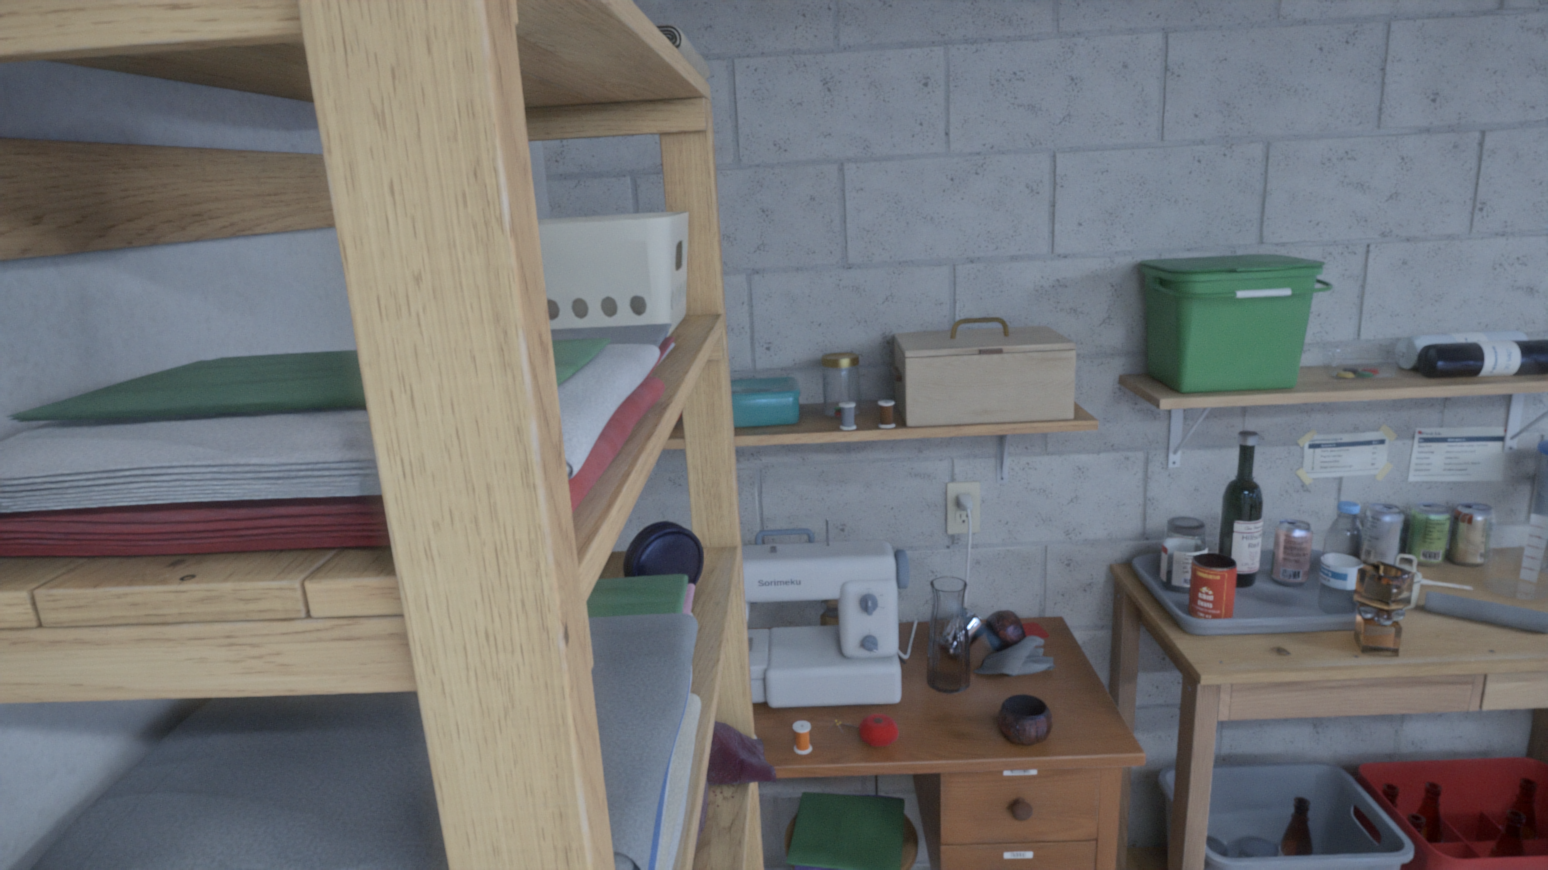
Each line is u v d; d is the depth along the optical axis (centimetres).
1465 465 186.7
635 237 94.1
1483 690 153.2
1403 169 172.0
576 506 45.9
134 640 41.5
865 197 176.1
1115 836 158.3
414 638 36.8
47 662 41.9
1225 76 168.7
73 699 42.4
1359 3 164.7
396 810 53.4
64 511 45.1
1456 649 153.4
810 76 170.4
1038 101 170.7
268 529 43.4
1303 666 151.1
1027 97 170.5
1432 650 153.6
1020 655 172.0
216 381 54.7
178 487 42.7
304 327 88.7
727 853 113.5
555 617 36.4
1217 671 151.2
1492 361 162.6
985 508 192.2
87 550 43.9
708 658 96.3
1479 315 178.9
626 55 71.8
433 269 32.9
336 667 41.6
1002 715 153.0
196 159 70.5
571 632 38.0
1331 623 160.2
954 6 166.7
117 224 61.9
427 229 32.5
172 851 50.8
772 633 178.0
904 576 164.1
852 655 165.8
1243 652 156.5
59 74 60.0
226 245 77.1
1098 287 179.3
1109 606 197.3
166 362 69.2
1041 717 150.3
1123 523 192.3
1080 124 171.6
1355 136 171.1
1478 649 153.0
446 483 35.0
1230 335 161.0
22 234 54.2
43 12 34.4
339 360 59.3
